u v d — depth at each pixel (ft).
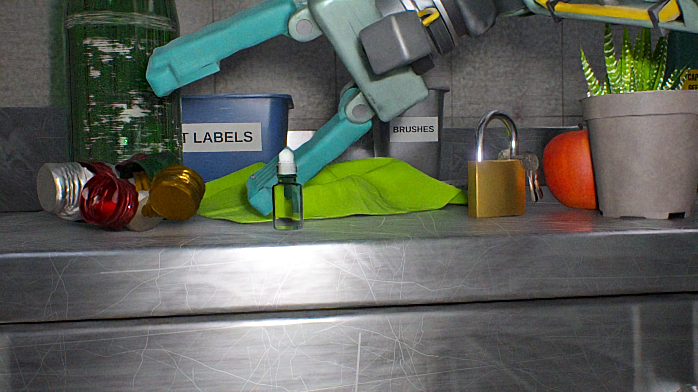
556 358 1.210
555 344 1.209
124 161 1.464
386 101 1.330
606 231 1.195
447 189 1.941
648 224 1.298
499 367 1.197
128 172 1.409
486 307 1.199
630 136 1.410
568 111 3.918
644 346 1.231
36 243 1.178
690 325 1.241
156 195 1.321
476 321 1.189
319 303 1.127
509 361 1.199
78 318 1.083
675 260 1.204
